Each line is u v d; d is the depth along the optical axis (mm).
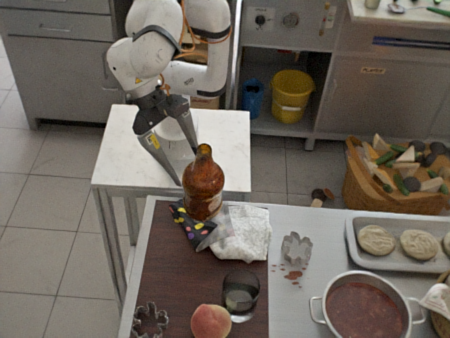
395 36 2162
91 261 2158
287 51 2348
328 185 2536
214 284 1137
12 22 2216
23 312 1981
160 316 1076
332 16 2107
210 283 1138
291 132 2601
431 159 2231
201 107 2589
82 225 2288
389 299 1123
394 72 2307
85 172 2516
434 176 2211
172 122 1337
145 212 1274
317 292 1139
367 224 1276
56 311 1990
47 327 1942
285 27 2139
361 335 1060
